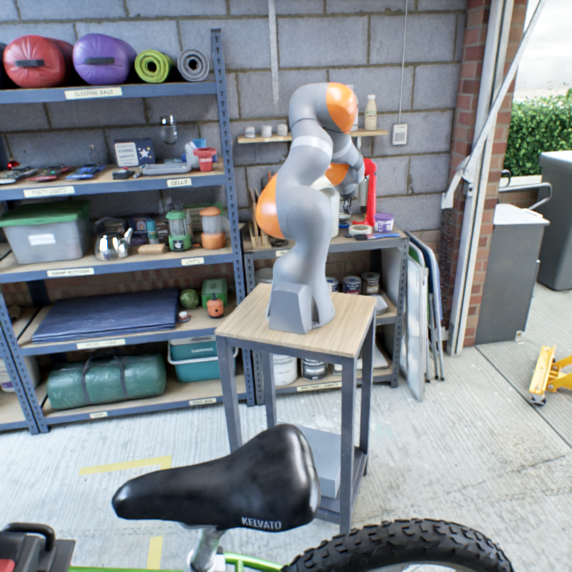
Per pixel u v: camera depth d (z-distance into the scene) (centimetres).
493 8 204.2
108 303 238.6
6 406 236.2
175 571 52.3
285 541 173.5
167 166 201.0
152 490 44.2
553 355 277.2
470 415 232.5
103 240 200.8
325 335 142.9
